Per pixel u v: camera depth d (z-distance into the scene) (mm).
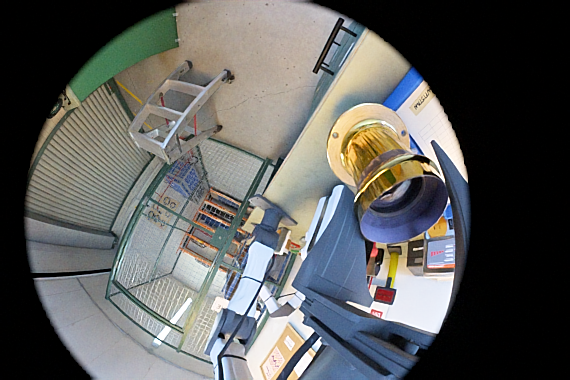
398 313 165
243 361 136
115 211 1891
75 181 777
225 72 548
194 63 522
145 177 2516
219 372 88
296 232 565
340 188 190
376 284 329
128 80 588
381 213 68
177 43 308
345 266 70
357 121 65
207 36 289
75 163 678
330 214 182
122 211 2084
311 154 179
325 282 69
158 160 2679
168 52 380
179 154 838
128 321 773
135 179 2176
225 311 242
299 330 589
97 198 1333
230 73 597
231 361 127
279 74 516
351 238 73
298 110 731
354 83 56
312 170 210
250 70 544
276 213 418
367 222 73
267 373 476
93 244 1291
